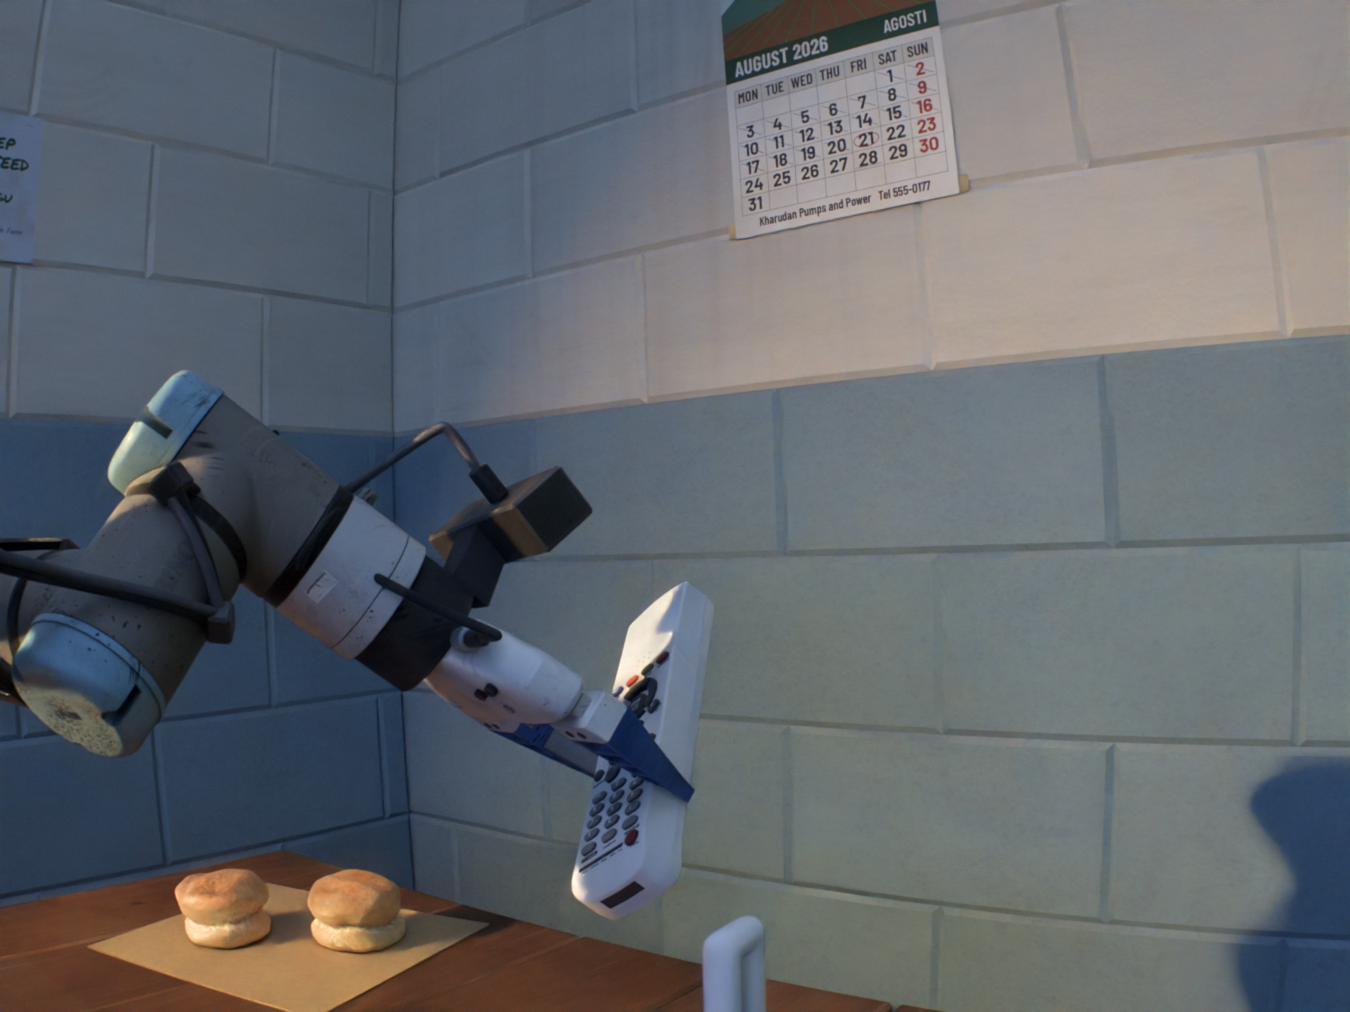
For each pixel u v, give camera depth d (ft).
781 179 4.359
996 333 3.841
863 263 4.159
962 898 3.925
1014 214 3.776
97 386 4.452
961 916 3.928
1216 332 3.352
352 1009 2.047
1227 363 3.331
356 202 5.604
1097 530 3.627
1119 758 3.573
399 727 5.760
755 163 4.432
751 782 4.499
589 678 5.011
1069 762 3.684
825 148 4.234
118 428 4.540
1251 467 3.292
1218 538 3.368
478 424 5.442
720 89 4.546
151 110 4.618
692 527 4.662
